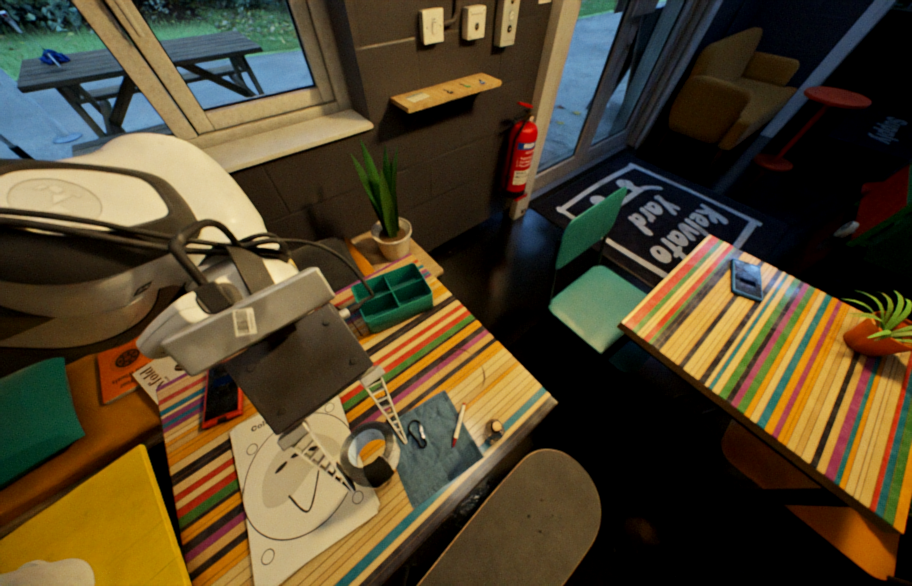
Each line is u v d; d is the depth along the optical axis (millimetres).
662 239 2029
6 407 731
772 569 1007
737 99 2205
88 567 441
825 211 2258
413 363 680
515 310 1659
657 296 808
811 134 3075
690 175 2556
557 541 713
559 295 1170
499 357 691
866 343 685
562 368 1448
